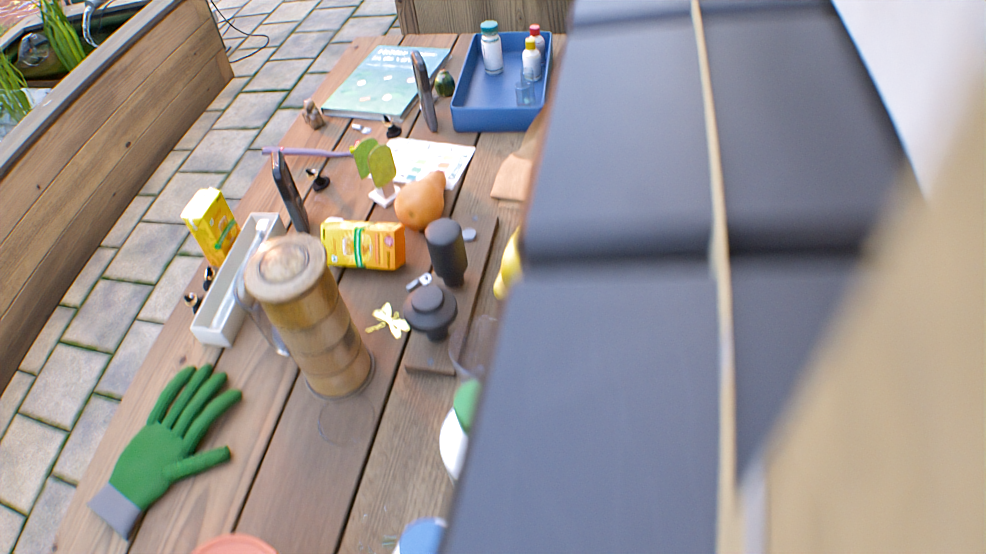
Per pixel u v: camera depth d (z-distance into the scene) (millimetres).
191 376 702
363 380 685
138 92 2280
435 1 1389
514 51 1130
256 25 3340
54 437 1603
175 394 683
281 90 2755
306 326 580
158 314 1892
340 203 904
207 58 2689
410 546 367
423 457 623
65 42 2058
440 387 678
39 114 1852
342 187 929
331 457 633
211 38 2692
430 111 957
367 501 596
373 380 693
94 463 647
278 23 3303
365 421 658
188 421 657
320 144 1014
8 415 1670
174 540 578
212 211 782
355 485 610
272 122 2569
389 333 735
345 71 1175
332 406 675
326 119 1064
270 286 547
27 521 1414
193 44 2572
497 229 830
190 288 824
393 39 1243
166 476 615
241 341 751
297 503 600
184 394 683
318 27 3177
